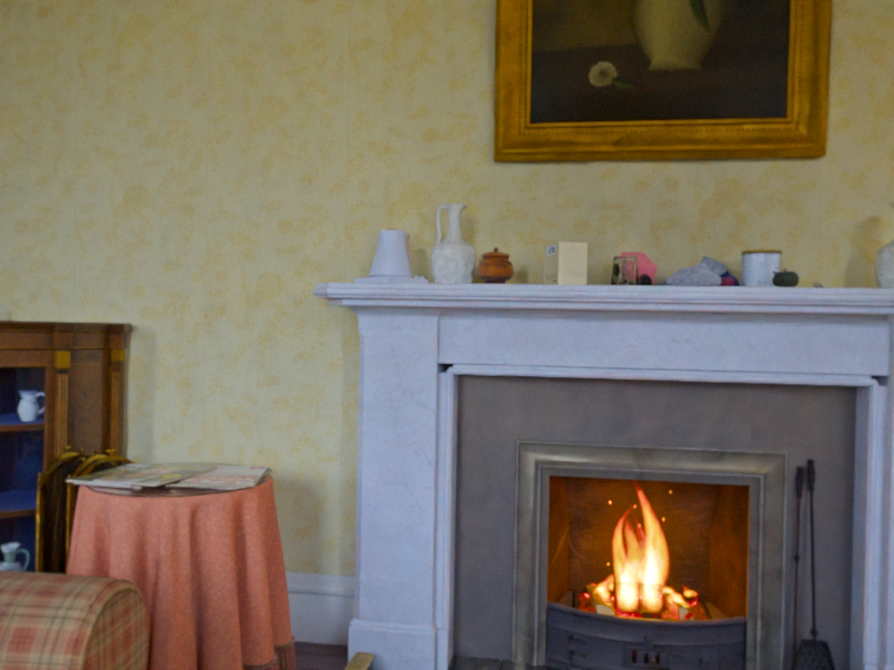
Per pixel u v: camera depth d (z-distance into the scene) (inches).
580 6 104.86
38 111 120.52
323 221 113.27
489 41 109.26
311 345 113.66
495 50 106.21
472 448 107.56
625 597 109.24
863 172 101.53
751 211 103.78
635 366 98.81
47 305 120.44
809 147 99.31
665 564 114.95
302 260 113.81
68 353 108.26
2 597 55.75
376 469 103.20
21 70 120.95
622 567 115.95
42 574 59.49
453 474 105.40
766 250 95.65
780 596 100.84
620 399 104.33
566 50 105.47
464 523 107.79
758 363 96.43
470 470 107.62
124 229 118.31
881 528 94.88
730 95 102.42
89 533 88.56
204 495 88.49
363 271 112.35
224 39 115.57
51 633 53.58
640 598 109.10
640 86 104.19
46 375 107.48
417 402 102.26
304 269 113.77
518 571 106.31
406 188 111.27
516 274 108.82
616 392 104.41
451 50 110.13
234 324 115.55
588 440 105.04
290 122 114.00
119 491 90.01
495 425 107.03
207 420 116.31
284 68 114.10
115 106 118.44
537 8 105.78
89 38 119.08
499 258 99.37
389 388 102.86
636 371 99.48
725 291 90.92
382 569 103.14
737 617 101.94
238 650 88.87
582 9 104.84
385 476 103.01
